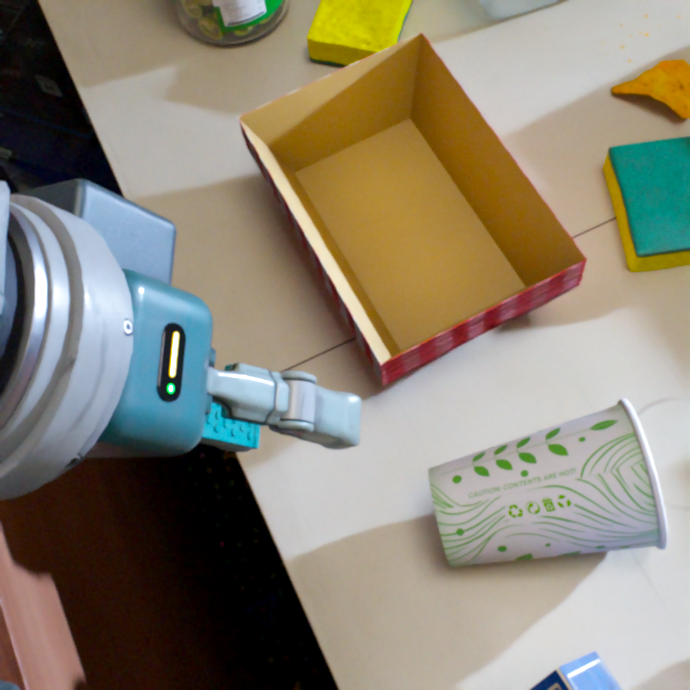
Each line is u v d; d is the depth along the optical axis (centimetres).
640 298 60.1
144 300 23.0
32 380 20.0
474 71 68.5
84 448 21.9
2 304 18.6
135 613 76.5
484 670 51.8
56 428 20.6
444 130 60.9
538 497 49.0
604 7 69.9
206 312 24.9
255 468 57.6
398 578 54.2
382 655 52.6
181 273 63.5
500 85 67.8
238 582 154.7
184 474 155.9
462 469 51.2
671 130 65.1
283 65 70.1
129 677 66.0
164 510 116.7
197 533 138.0
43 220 21.9
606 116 66.0
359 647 52.8
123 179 67.0
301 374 28.0
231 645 120.8
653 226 59.5
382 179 61.9
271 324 61.5
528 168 64.8
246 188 65.9
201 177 66.6
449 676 51.8
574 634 52.2
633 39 68.5
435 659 52.3
